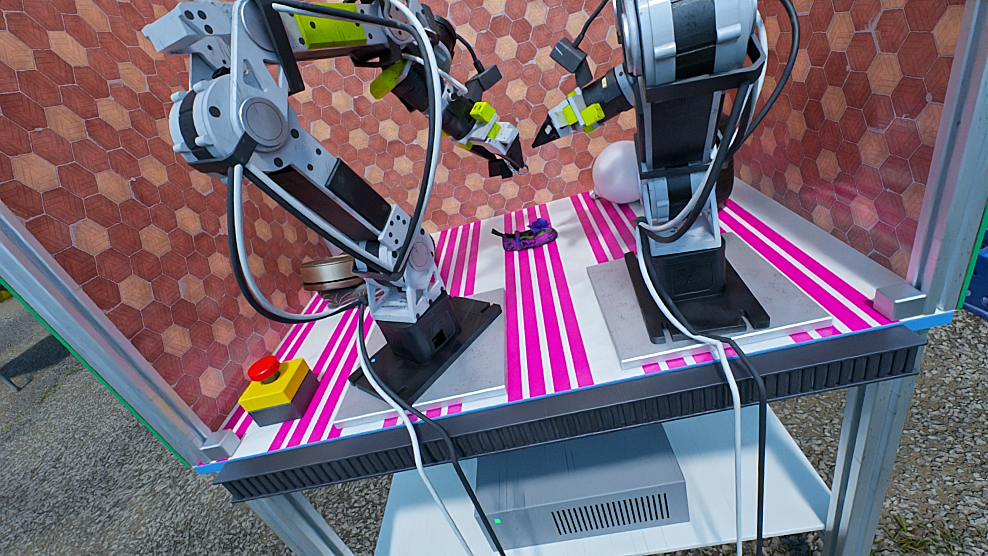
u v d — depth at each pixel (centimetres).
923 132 42.0
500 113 90.8
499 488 80.3
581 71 58.2
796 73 58.5
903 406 51.6
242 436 58.5
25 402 258.4
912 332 42.9
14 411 252.0
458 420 50.1
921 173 43.4
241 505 141.4
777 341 46.4
